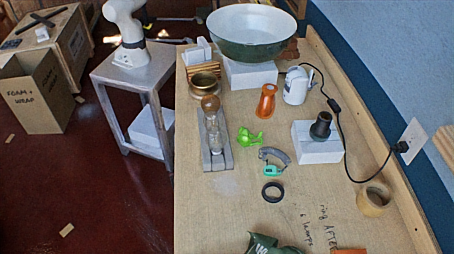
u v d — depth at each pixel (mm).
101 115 2302
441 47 482
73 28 2456
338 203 681
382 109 738
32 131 2182
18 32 2262
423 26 527
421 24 533
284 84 1025
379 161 736
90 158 1994
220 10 1001
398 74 647
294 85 884
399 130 663
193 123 923
